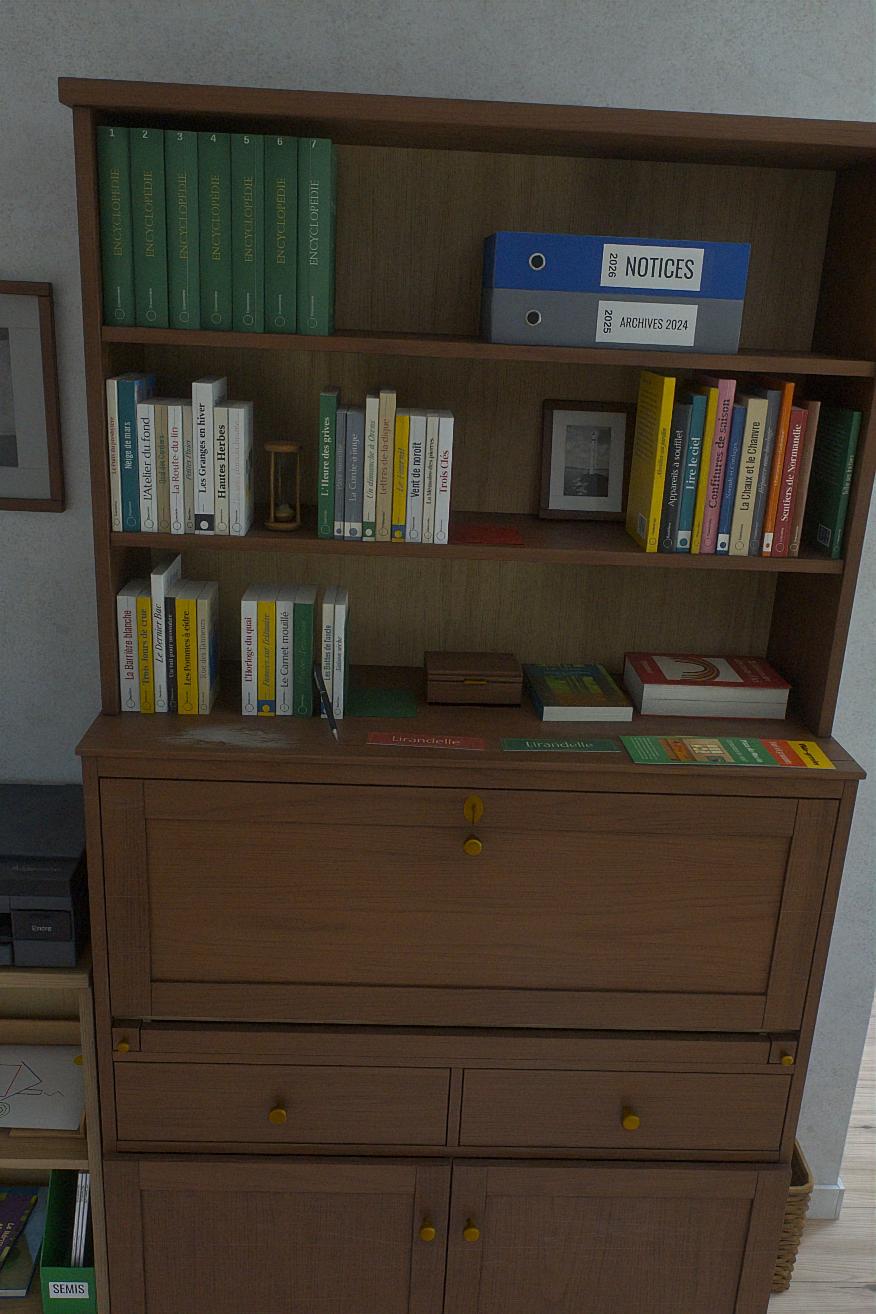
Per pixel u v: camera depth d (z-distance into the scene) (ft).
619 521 6.011
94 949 5.470
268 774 5.207
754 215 5.717
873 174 5.216
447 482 5.246
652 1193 5.962
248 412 5.297
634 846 5.403
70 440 6.041
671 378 5.124
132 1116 5.783
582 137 4.879
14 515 6.159
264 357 5.864
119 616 5.421
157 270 4.925
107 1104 5.756
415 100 4.643
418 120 4.669
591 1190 5.943
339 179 5.606
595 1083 5.804
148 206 4.840
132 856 5.319
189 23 5.438
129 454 5.174
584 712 5.712
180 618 5.417
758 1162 6.298
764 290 5.833
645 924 5.540
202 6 5.417
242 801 5.247
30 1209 7.129
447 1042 5.699
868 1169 8.290
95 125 4.770
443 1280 6.105
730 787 5.298
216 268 4.944
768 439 5.259
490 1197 5.962
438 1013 5.644
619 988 5.651
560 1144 5.919
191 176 4.833
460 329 5.849
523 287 4.989
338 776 5.221
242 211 4.871
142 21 5.429
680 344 5.085
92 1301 6.504
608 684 6.043
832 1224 7.779
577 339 5.066
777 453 5.254
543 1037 5.713
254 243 4.913
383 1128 5.854
